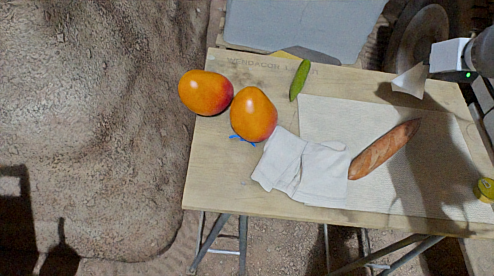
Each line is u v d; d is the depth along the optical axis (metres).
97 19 1.281
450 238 1.664
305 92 0.964
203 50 2.128
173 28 1.810
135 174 1.356
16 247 1.347
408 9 1.963
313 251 1.532
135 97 1.437
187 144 1.695
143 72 1.527
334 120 0.914
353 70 1.047
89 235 1.330
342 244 1.570
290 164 0.803
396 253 1.582
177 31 1.844
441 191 0.832
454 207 0.811
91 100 1.190
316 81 0.996
